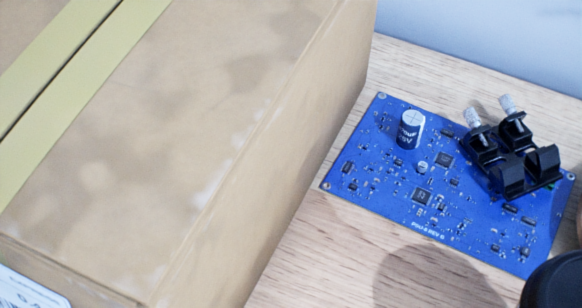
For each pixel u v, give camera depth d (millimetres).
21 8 371
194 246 305
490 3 525
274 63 351
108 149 318
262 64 350
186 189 307
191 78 344
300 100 381
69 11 369
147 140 321
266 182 376
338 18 393
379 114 518
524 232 464
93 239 291
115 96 336
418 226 465
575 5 495
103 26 363
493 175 471
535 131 516
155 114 330
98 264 285
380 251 455
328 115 456
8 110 329
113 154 316
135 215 299
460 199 478
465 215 471
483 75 547
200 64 349
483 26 544
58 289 310
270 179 381
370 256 453
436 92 535
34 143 318
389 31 586
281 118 359
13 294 349
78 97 335
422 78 542
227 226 340
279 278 443
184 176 311
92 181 308
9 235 291
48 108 330
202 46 356
